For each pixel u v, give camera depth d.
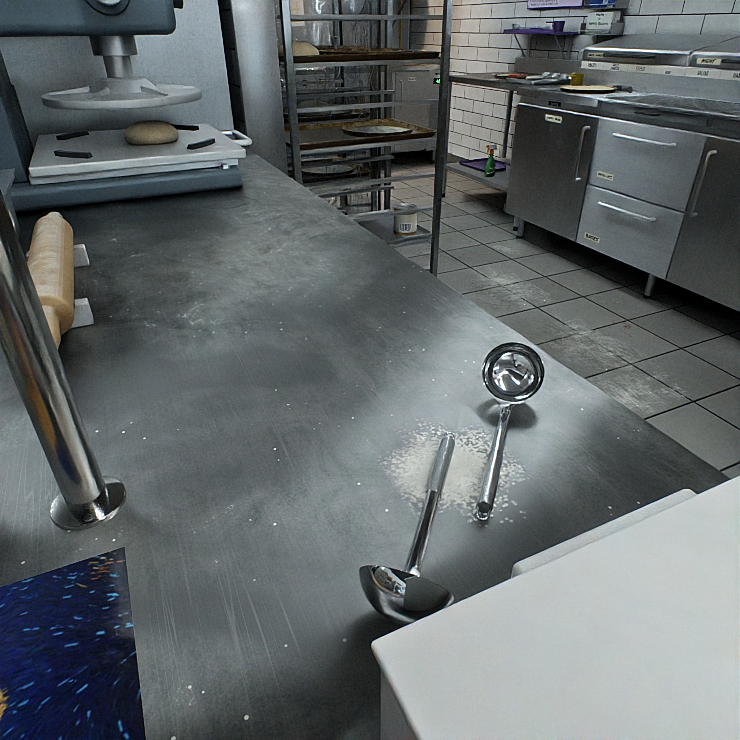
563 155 3.031
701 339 2.479
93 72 1.542
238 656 0.322
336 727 0.289
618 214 2.787
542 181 3.224
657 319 2.649
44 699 0.301
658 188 2.550
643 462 0.463
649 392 2.125
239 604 0.351
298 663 0.319
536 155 3.220
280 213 1.083
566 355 2.366
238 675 0.313
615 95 2.832
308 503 0.425
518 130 3.309
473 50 4.783
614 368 2.277
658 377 2.215
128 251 0.905
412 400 0.541
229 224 1.025
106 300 0.743
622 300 2.833
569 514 0.414
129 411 0.528
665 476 0.448
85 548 0.390
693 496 0.306
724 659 0.227
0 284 0.316
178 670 0.315
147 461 0.467
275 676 0.312
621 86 2.986
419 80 5.094
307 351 0.624
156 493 0.435
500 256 3.380
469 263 3.283
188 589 0.361
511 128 4.571
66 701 0.300
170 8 1.118
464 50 4.895
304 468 0.459
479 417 0.517
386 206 2.656
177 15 1.562
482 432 0.498
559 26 3.728
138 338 0.652
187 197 1.189
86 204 1.138
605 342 2.460
